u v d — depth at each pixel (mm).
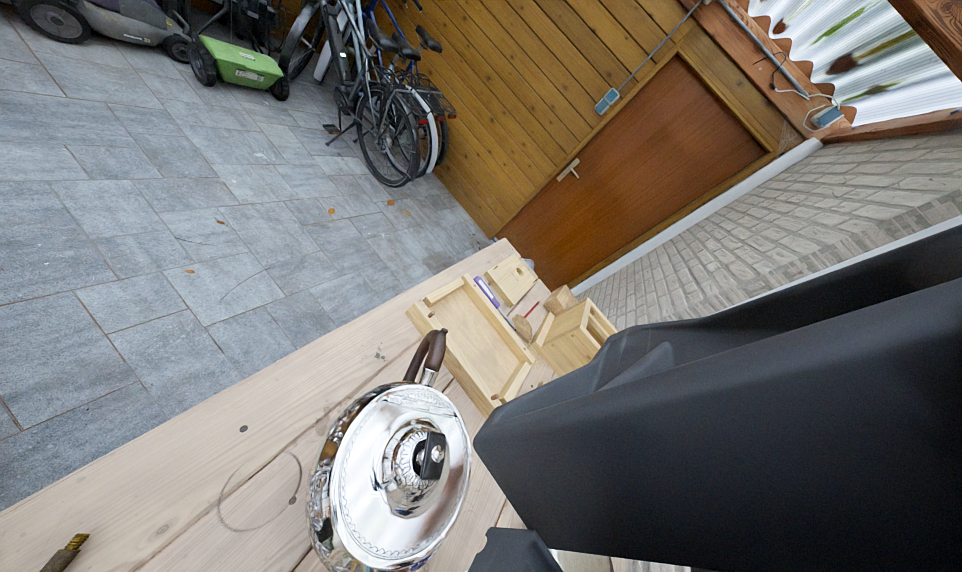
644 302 1427
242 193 1402
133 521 201
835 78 1357
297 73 2273
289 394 302
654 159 1935
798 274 916
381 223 1935
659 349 60
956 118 865
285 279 1298
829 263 870
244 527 232
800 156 1534
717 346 53
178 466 228
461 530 334
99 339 843
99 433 751
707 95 1688
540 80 2073
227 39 1989
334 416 317
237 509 235
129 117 1260
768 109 1561
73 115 1126
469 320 536
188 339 970
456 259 2266
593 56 1864
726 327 55
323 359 343
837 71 1274
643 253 2115
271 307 1194
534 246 2647
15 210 881
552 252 2577
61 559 172
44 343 776
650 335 78
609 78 1864
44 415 715
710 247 1421
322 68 2102
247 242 1283
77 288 872
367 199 1983
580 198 2277
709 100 1691
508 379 510
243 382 284
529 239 2646
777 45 1451
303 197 1632
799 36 1370
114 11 1339
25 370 734
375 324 415
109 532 193
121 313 902
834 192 1065
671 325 72
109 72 1317
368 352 384
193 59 1575
